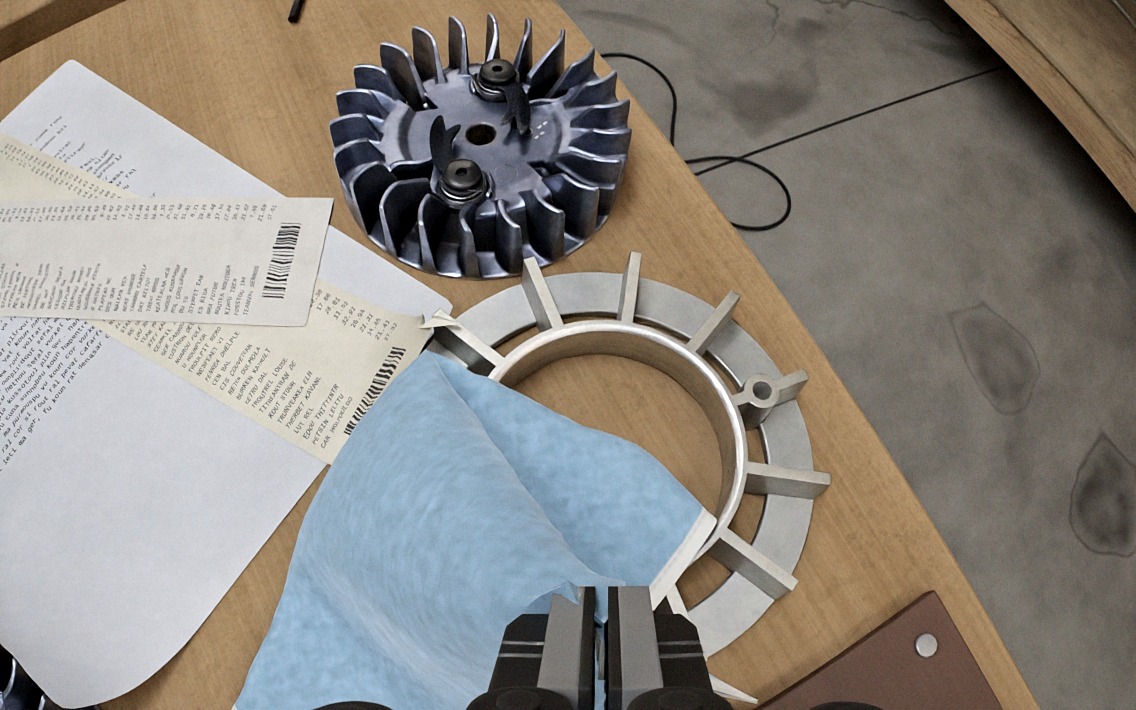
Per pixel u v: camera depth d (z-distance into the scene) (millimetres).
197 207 299
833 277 1262
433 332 282
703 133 1379
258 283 284
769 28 1534
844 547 257
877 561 255
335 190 308
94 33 348
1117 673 978
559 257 297
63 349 267
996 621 1017
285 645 221
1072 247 1347
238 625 231
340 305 283
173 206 298
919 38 1578
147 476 249
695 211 315
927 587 252
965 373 1200
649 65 1442
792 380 260
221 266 287
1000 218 1358
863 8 1604
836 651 241
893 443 1137
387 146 295
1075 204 1400
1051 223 1368
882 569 254
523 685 95
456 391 245
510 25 358
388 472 191
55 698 181
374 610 183
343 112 298
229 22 352
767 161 1362
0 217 291
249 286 284
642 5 1532
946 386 1187
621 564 223
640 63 1450
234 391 265
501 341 281
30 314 271
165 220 295
